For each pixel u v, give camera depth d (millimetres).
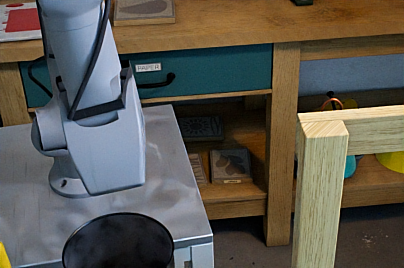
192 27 1669
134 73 1712
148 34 1645
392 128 649
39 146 1007
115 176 732
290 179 1963
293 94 1796
